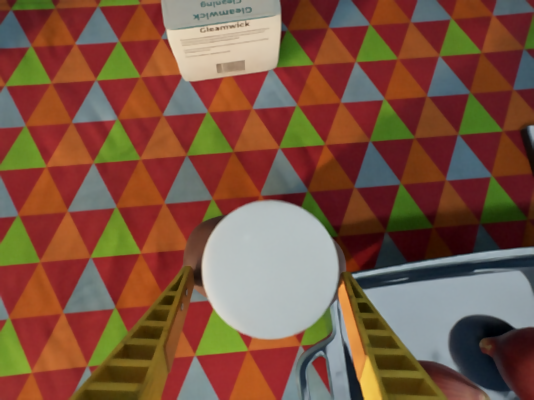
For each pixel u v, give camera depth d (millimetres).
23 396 298
